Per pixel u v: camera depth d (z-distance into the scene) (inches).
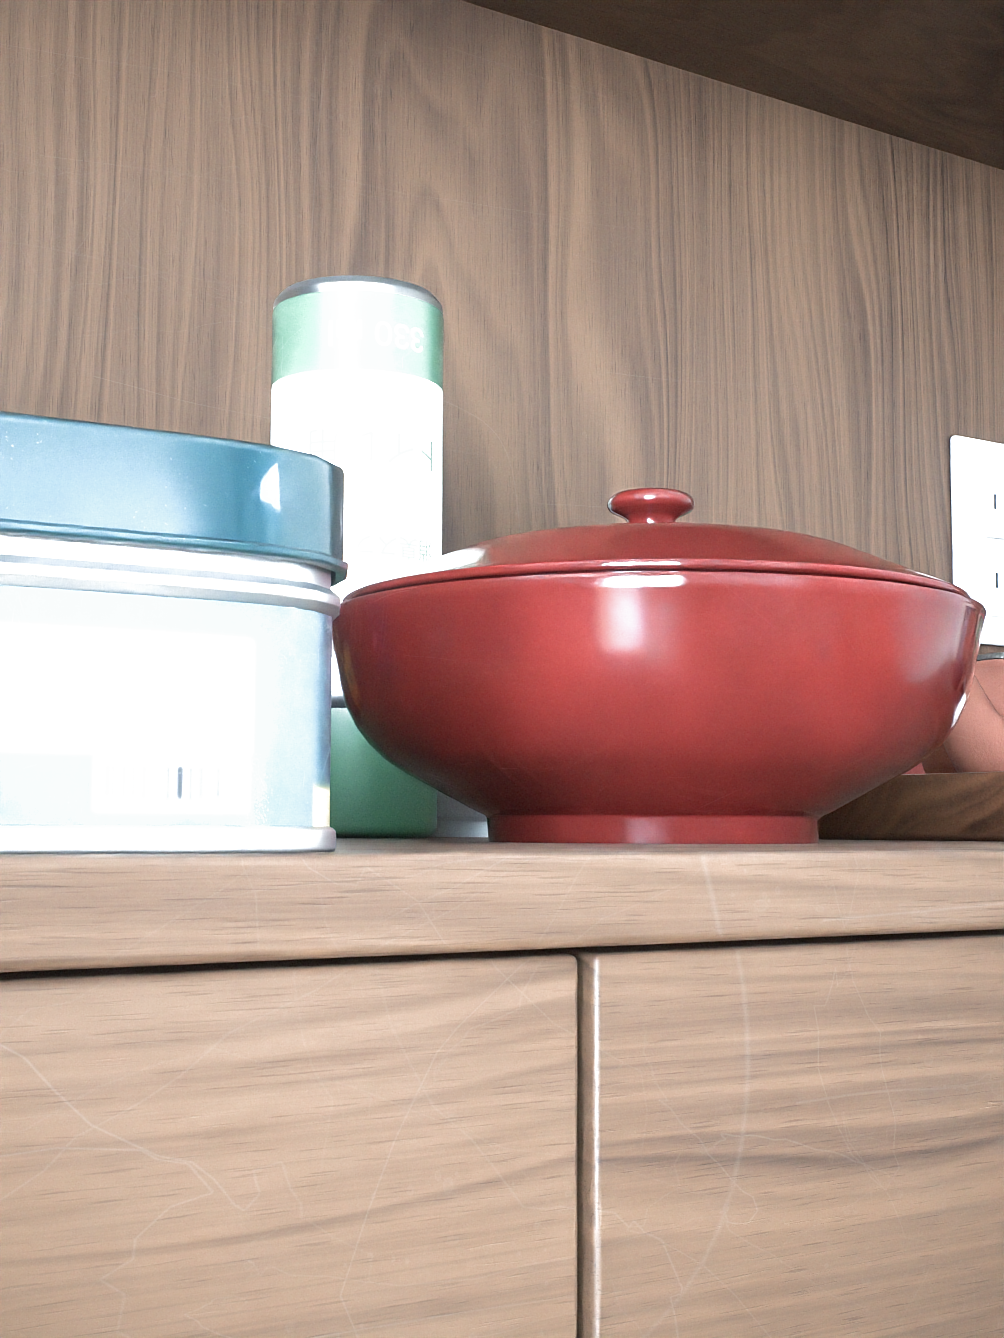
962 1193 13.40
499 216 32.81
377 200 31.34
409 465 23.01
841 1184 12.71
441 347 23.86
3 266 27.41
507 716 16.04
